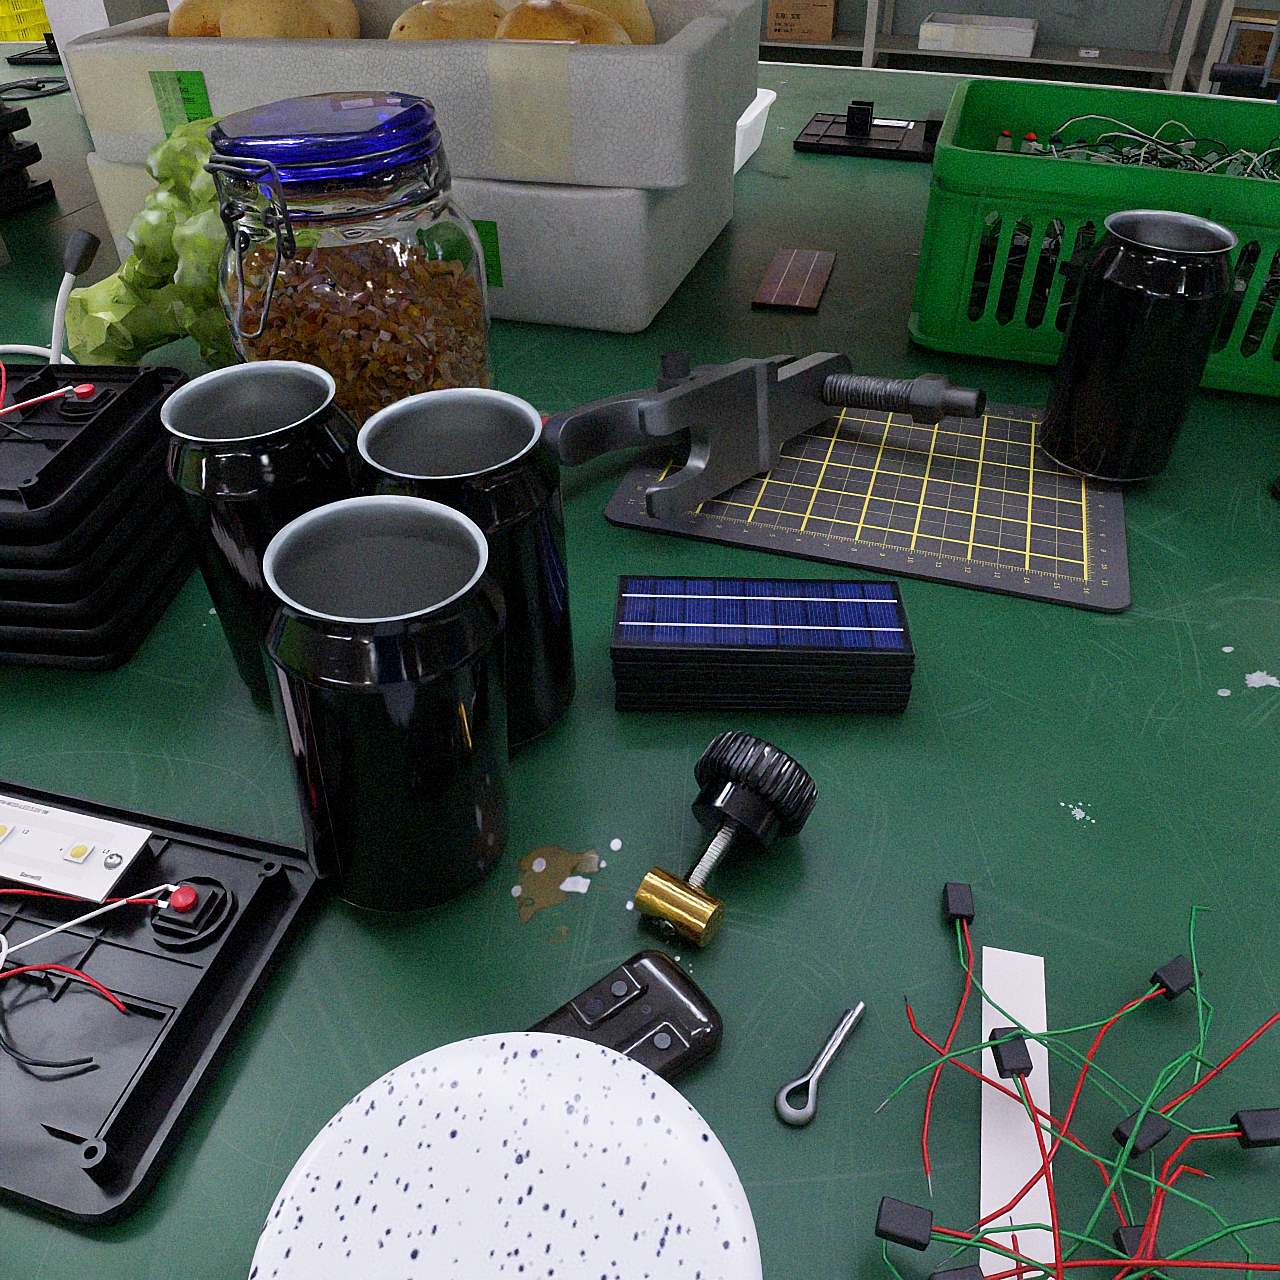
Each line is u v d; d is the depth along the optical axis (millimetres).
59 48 1103
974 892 316
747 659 362
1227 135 639
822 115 1030
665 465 510
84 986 291
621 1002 277
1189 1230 238
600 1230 144
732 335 635
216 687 394
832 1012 286
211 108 613
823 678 367
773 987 292
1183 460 514
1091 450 475
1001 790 348
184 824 331
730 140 745
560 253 614
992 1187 247
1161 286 419
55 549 360
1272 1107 261
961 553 449
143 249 495
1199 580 436
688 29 577
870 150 934
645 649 361
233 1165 255
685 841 333
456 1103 159
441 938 307
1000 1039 259
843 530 464
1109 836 331
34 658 398
